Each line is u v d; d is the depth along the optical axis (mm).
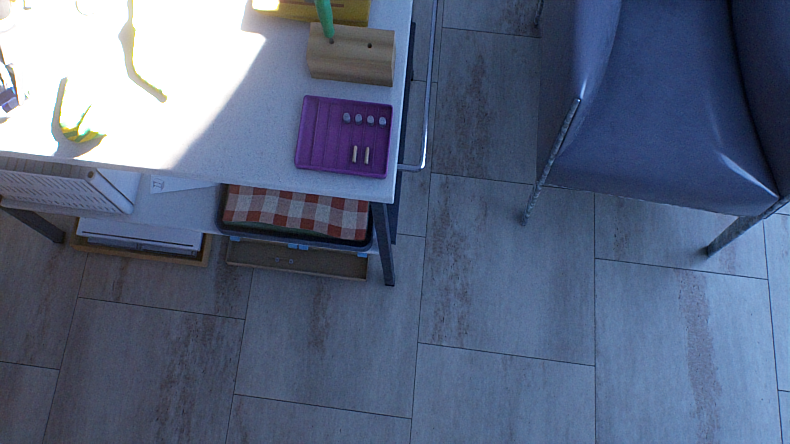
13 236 1992
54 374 1863
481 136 2072
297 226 1607
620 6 1506
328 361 1863
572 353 1860
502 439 1792
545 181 1686
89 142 1242
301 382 1846
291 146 1234
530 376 1842
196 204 1672
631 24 1618
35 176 1491
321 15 1132
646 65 1571
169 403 1834
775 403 1810
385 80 1251
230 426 1813
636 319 1887
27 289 1941
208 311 1913
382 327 1891
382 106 1246
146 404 1834
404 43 1299
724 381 1830
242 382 1849
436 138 2072
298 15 1280
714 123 1537
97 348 1884
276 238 1610
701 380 1832
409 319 1897
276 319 1902
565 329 1881
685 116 1539
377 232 1497
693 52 1580
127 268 1956
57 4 1339
